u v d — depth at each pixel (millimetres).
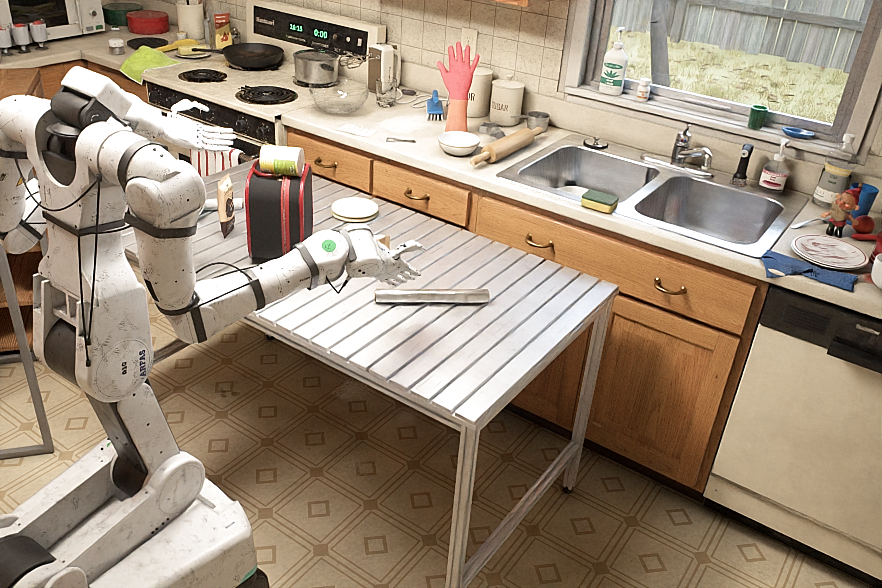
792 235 2194
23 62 3232
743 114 2574
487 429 2788
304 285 1598
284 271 1560
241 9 3625
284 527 2346
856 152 2348
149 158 1315
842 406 2036
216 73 3195
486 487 2540
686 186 2543
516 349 1866
